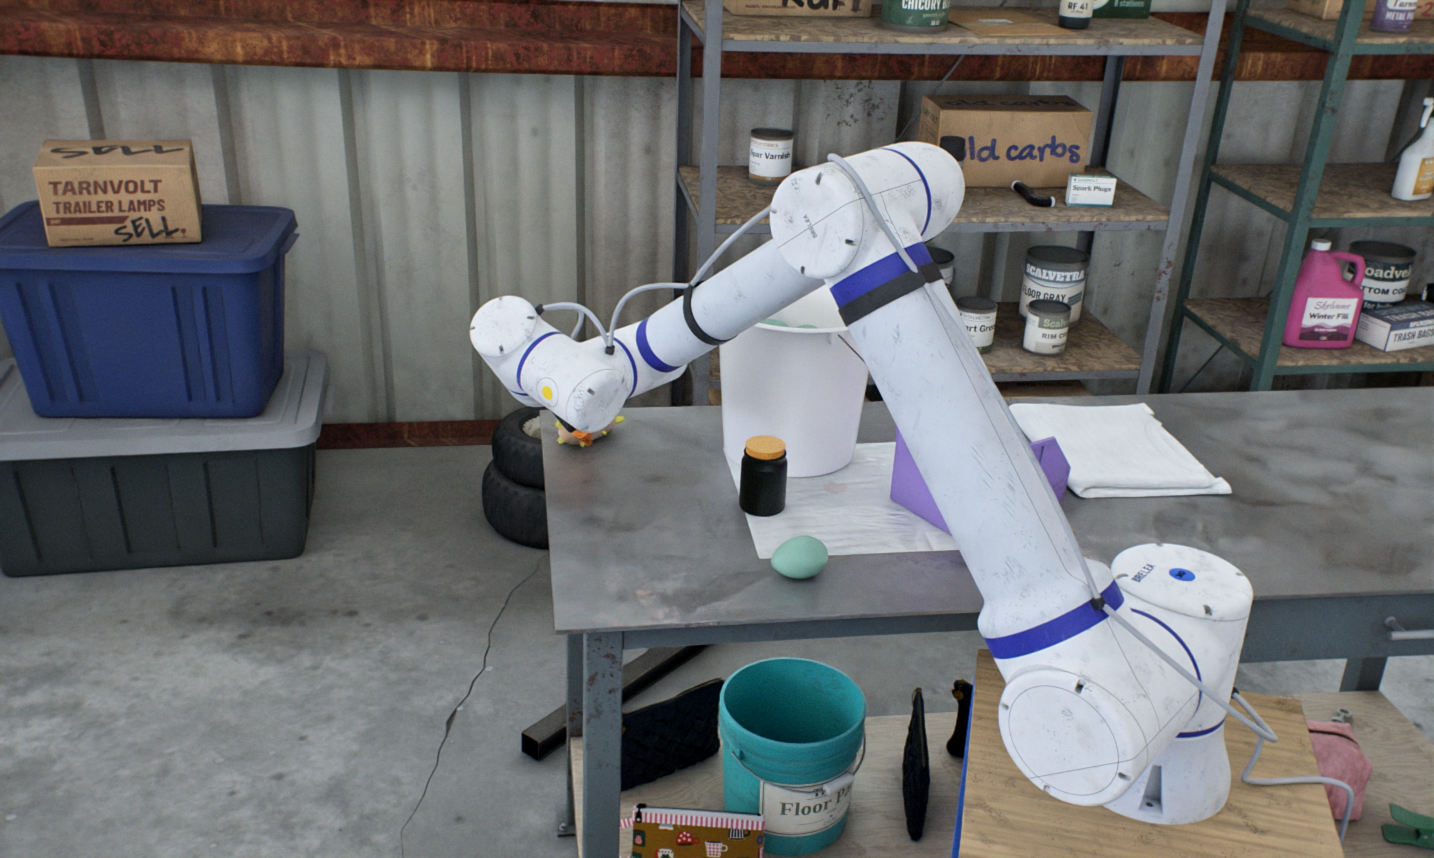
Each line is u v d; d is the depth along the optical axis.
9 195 3.661
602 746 1.893
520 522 3.526
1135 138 4.105
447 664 3.103
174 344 3.220
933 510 2.041
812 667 2.392
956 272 4.198
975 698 1.867
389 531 3.628
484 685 3.038
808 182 1.471
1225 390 4.530
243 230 3.320
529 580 3.438
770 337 2.055
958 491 1.490
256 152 3.709
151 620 3.219
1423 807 2.502
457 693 3.009
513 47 3.503
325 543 3.559
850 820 2.377
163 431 3.243
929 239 1.654
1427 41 3.349
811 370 2.075
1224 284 4.363
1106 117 3.822
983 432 1.480
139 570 3.410
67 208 3.087
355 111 3.735
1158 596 1.586
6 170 3.634
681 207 3.728
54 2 3.484
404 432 4.109
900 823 2.377
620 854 2.278
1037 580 1.476
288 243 3.307
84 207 3.095
